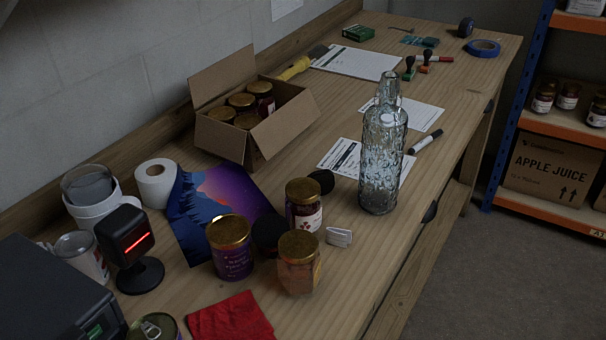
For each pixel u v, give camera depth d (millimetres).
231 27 1404
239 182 1078
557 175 2046
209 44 1342
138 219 772
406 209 991
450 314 1806
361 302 804
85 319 610
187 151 1186
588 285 1899
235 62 1179
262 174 1101
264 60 1486
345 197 1027
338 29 1839
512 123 1939
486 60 1574
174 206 1005
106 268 850
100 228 751
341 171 1100
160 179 974
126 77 1122
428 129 1239
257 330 760
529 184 2141
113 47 1063
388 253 892
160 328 650
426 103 1351
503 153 2035
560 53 2153
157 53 1183
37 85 936
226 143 1072
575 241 2094
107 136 1127
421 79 1474
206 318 779
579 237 2113
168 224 973
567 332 1731
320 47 1655
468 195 2147
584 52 2098
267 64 1508
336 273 857
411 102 1355
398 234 932
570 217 2050
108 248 762
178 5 1194
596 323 1758
